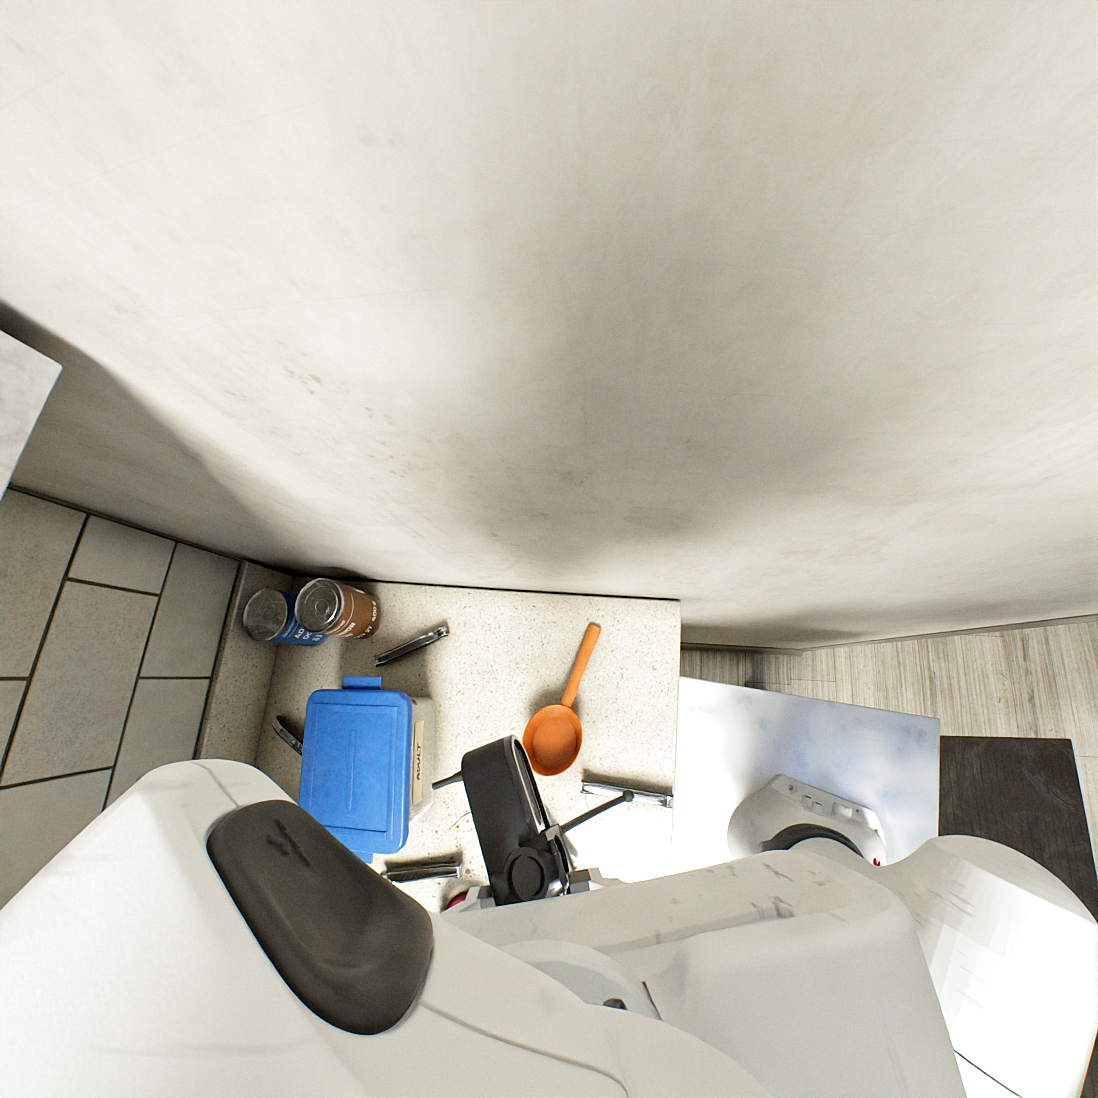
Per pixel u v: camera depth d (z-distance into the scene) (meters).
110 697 0.406
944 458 0.171
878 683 1.276
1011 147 0.066
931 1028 0.070
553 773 0.487
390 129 0.076
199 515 0.374
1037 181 0.071
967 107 0.062
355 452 0.225
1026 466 0.168
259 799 0.053
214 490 0.302
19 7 0.058
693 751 0.605
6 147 0.079
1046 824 1.086
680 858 0.568
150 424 0.206
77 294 0.121
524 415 0.178
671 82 0.066
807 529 0.274
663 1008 0.074
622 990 0.077
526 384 0.157
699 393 0.152
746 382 0.143
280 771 0.584
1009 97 0.060
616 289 0.111
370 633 0.610
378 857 0.532
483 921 0.121
